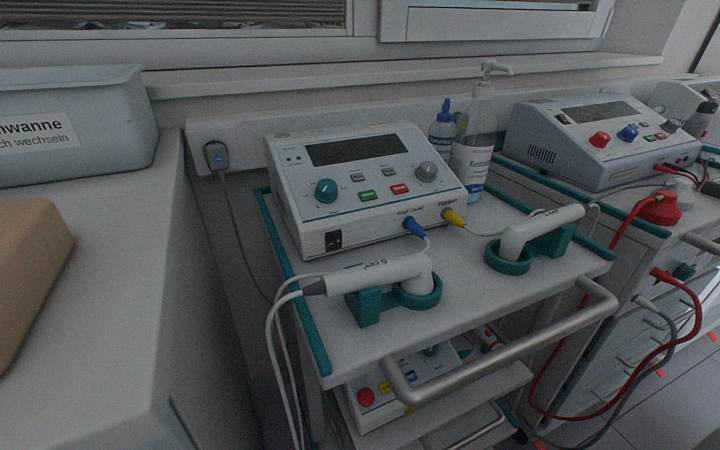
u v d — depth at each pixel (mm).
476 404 519
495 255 419
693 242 499
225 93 578
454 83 784
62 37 618
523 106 713
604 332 635
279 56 784
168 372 197
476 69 771
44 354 181
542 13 1006
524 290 392
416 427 489
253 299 864
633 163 621
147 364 176
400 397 288
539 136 693
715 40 1072
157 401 169
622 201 590
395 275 337
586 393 814
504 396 908
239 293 835
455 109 744
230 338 683
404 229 475
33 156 357
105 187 368
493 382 551
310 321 336
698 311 484
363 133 548
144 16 654
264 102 627
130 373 172
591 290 404
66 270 243
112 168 394
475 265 433
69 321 202
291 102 648
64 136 359
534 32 1029
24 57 608
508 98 806
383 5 803
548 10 1047
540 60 908
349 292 326
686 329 954
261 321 916
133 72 405
